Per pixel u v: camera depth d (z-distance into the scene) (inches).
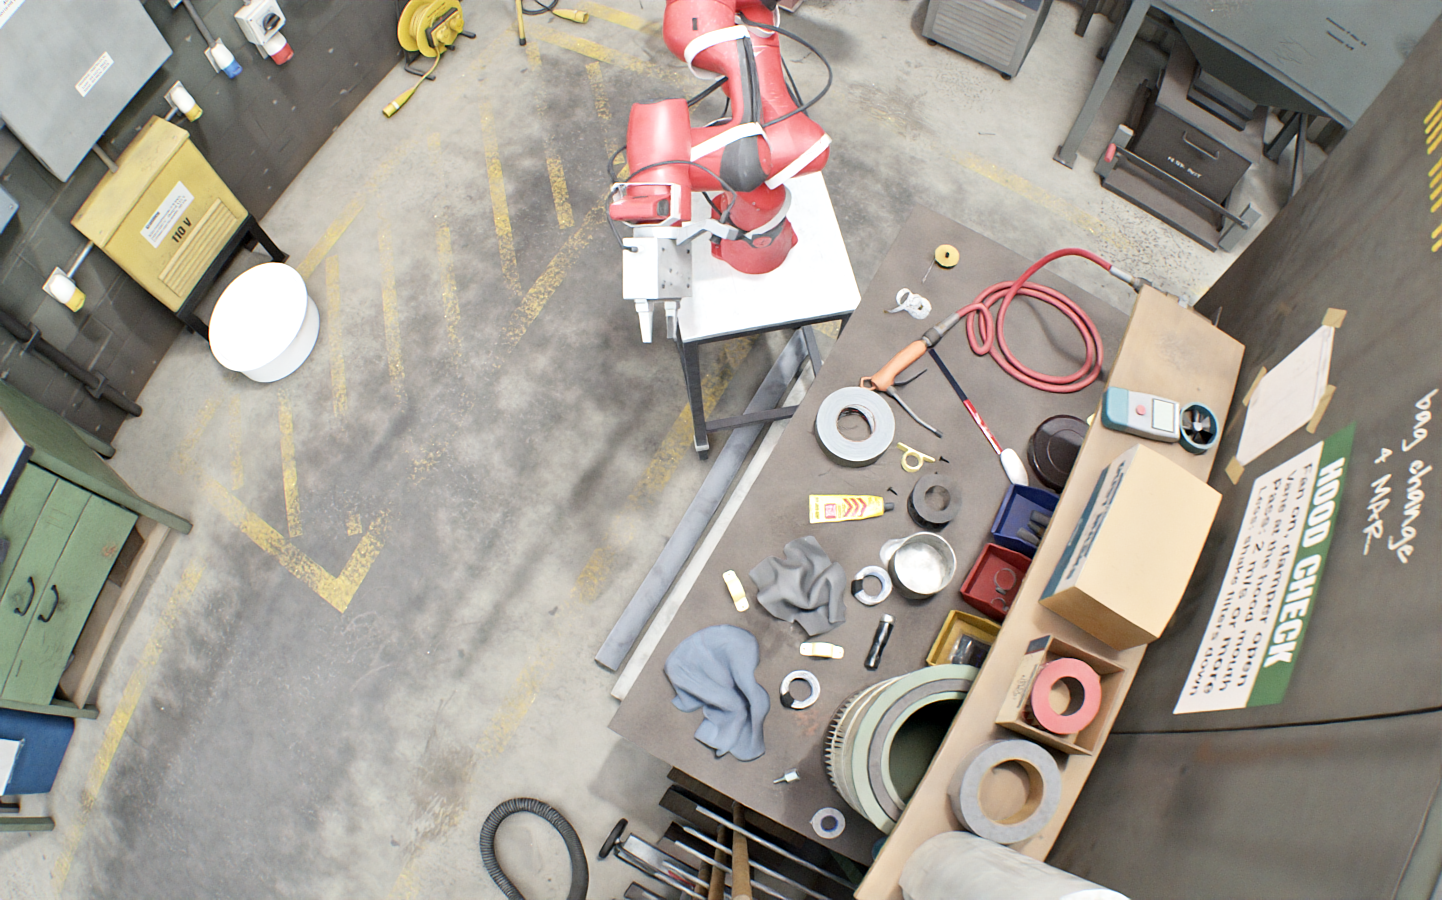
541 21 120.29
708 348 101.47
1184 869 23.13
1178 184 100.31
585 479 96.34
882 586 57.81
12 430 60.94
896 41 118.37
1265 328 41.15
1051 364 63.16
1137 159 101.22
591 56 117.28
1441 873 11.45
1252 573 30.22
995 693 37.27
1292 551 27.52
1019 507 59.37
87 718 83.06
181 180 80.96
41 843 78.11
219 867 79.96
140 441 97.98
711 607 57.42
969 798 33.97
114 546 79.42
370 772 85.11
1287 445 32.48
